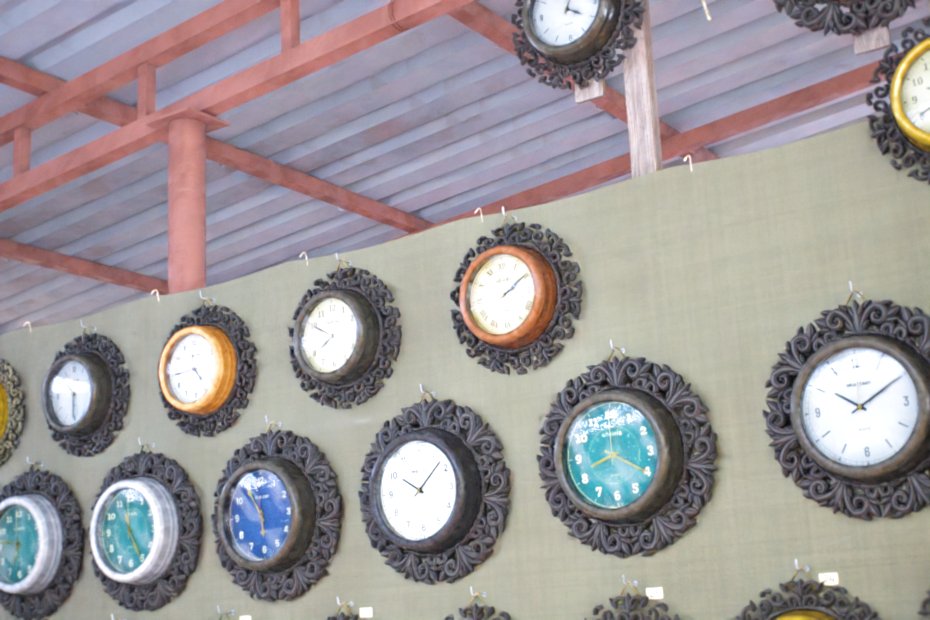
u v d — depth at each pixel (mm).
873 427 2133
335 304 2792
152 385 3138
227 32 3304
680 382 2361
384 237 5102
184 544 2954
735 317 2361
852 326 2203
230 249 5010
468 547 2556
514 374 2592
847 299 2255
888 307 2185
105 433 3162
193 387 2985
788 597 2187
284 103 3936
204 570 2951
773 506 2265
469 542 2584
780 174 2360
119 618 3067
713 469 2309
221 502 2840
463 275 2699
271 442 2857
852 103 4512
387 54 3741
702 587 2310
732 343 2356
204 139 3275
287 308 2946
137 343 3190
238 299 3033
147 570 2943
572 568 2452
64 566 3163
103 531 3056
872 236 2250
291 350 2882
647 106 2559
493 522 2528
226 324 2993
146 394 3144
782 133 4651
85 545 3170
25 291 5230
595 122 4384
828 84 4136
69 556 3150
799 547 2229
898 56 2242
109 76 3448
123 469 3143
